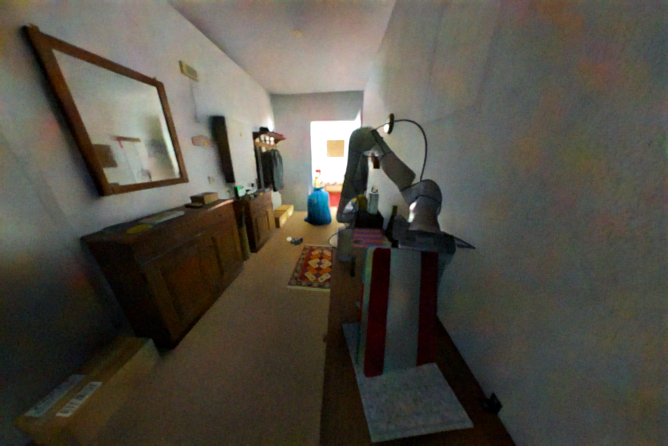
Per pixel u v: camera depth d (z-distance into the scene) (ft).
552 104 1.037
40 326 2.579
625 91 0.770
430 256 1.022
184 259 3.871
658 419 0.668
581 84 0.913
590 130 0.875
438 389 1.394
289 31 5.379
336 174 19.527
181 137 4.840
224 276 5.292
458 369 1.534
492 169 1.432
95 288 3.180
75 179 2.926
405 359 0.883
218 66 6.183
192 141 5.173
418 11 2.982
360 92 10.190
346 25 5.152
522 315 1.167
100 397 2.636
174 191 4.685
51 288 2.668
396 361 0.861
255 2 4.365
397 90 3.994
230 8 4.535
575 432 0.895
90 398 2.539
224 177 6.690
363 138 1.922
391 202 4.183
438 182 2.212
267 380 3.214
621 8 0.789
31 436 2.433
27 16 2.436
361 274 2.783
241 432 2.608
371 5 4.477
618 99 0.789
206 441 2.527
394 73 4.271
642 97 0.726
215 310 4.698
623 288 0.759
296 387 3.113
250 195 7.012
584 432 0.863
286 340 3.914
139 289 3.275
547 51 1.071
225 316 4.518
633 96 0.749
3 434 2.315
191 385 3.152
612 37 0.813
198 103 5.375
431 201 1.494
